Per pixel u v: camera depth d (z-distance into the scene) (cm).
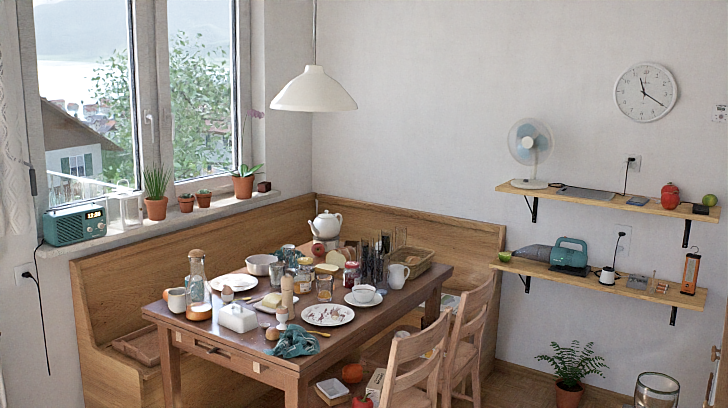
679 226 282.7
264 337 215.5
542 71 304.1
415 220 356.0
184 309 231.0
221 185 339.1
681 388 295.4
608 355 312.6
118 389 252.9
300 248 315.8
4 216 224.1
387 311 243.1
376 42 352.1
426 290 272.9
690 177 276.3
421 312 315.1
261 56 342.3
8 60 222.6
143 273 286.1
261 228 354.4
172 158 306.9
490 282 252.7
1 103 212.5
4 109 213.3
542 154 290.3
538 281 326.1
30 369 248.2
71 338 263.1
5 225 225.5
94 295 264.5
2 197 228.6
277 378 211.8
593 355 317.0
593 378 319.2
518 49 308.5
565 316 321.5
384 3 344.6
